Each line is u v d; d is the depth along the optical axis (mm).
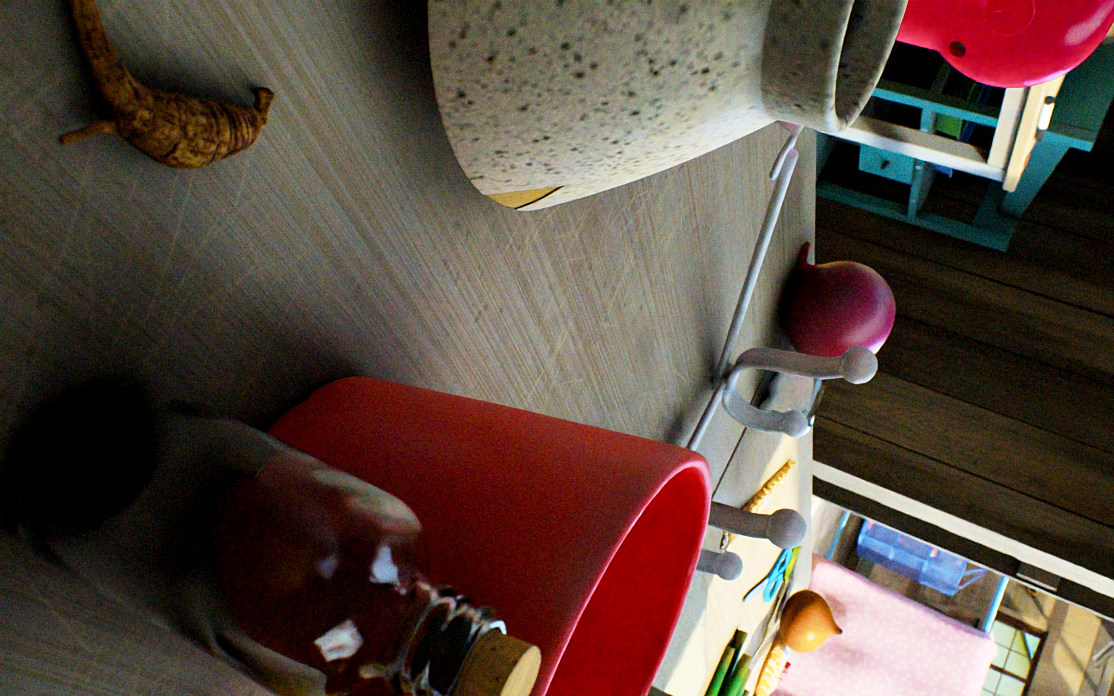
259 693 308
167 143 194
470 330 344
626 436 261
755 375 743
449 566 227
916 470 2612
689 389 603
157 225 212
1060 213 2867
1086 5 347
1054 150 2458
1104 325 2701
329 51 239
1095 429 2585
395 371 312
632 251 448
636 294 471
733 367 611
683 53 247
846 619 5126
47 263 193
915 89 2381
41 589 220
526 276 367
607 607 310
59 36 180
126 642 249
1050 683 10800
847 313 700
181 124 194
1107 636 10924
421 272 306
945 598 11262
